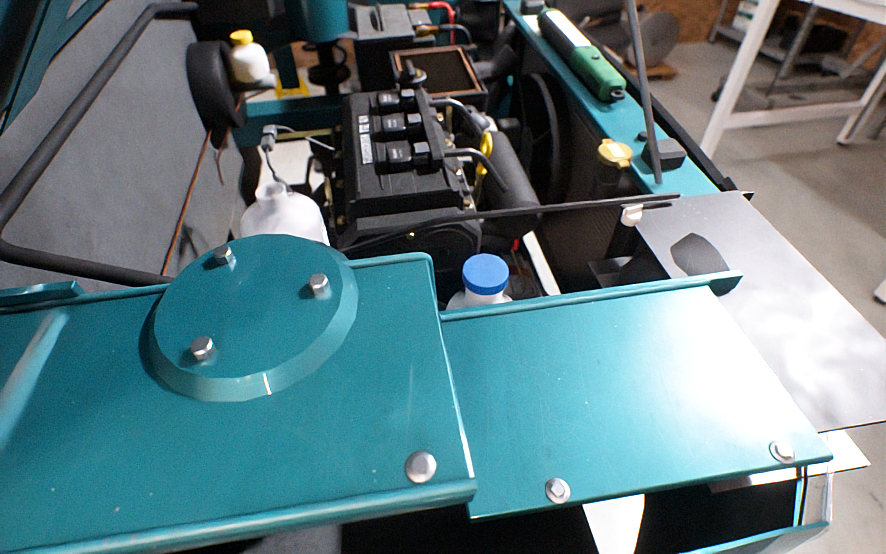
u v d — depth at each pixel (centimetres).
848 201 200.1
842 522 105.1
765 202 200.7
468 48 103.7
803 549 101.2
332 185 88.4
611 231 80.7
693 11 351.8
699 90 295.0
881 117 234.9
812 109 218.4
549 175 104.3
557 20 93.8
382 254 66.5
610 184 66.1
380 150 71.6
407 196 64.5
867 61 289.6
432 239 65.7
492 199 79.4
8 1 30.4
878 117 236.3
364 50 106.9
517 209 57.5
